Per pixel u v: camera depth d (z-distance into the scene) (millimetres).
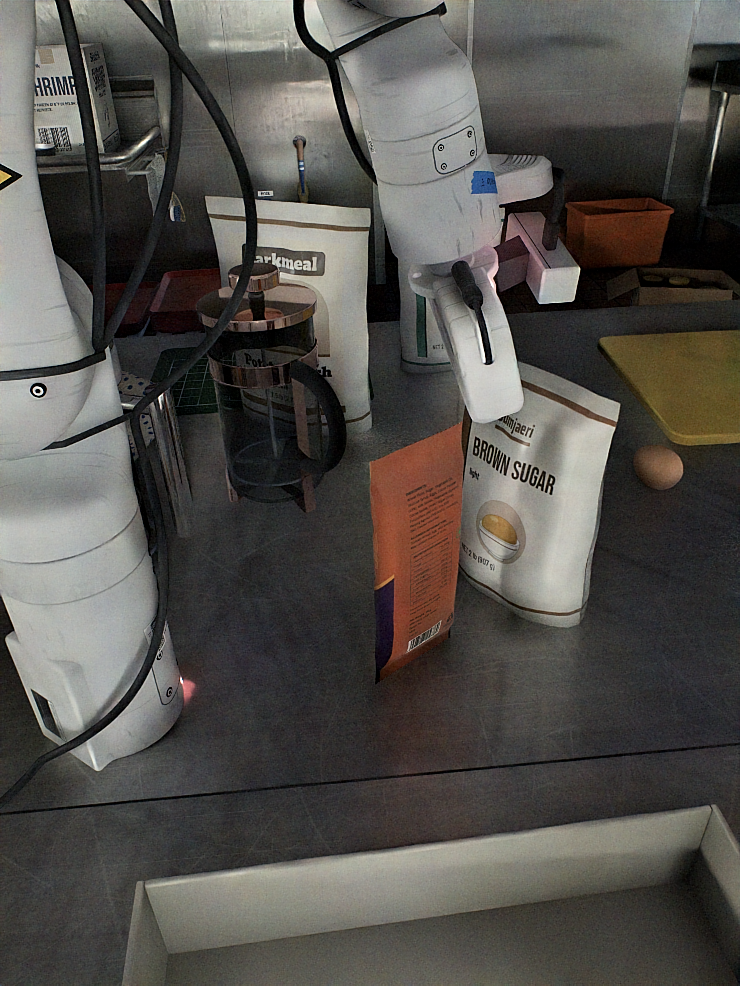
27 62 308
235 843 460
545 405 542
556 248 503
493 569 612
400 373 1031
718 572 658
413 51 423
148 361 1096
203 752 517
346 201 3529
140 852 457
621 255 4271
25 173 319
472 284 446
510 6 3934
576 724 526
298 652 594
